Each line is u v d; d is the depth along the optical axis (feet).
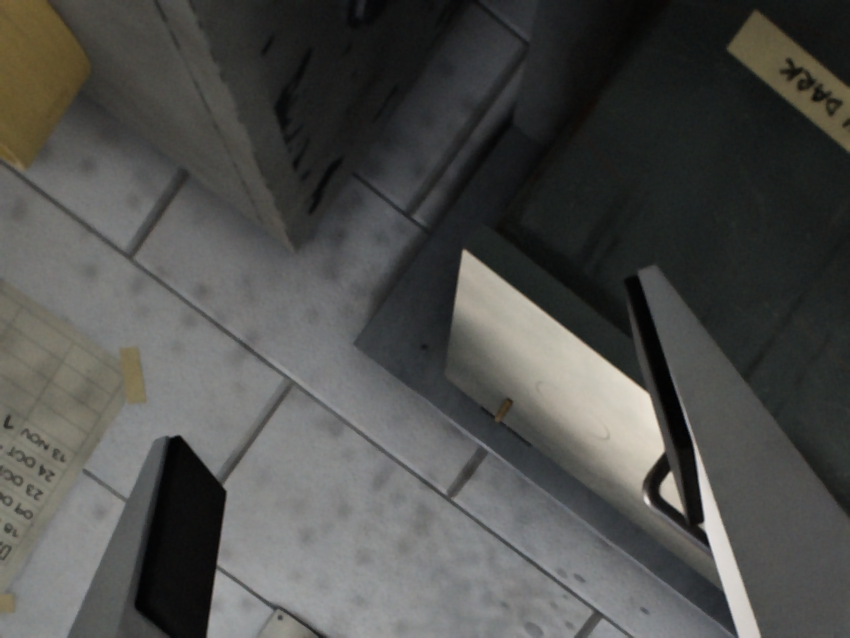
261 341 2.780
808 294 1.455
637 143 1.422
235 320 2.771
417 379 2.684
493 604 2.892
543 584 2.887
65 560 2.851
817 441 1.484
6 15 1.947
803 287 1.454
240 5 1.574
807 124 1.423
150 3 1.569
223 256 2.747
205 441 2.815
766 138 1.424
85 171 2.709
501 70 2.696
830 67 1.413
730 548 0.248
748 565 0.242
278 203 2.316
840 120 1.420
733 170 1.429
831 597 0.226
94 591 0.352
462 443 2.828
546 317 1.441
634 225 1.437
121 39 1.887
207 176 2.537
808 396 1.475
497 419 2.305
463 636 2.903
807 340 1.464
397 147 2.719
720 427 0.276
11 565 2.833
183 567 0.376
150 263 2.746
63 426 2.784
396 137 2.715
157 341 2.774
